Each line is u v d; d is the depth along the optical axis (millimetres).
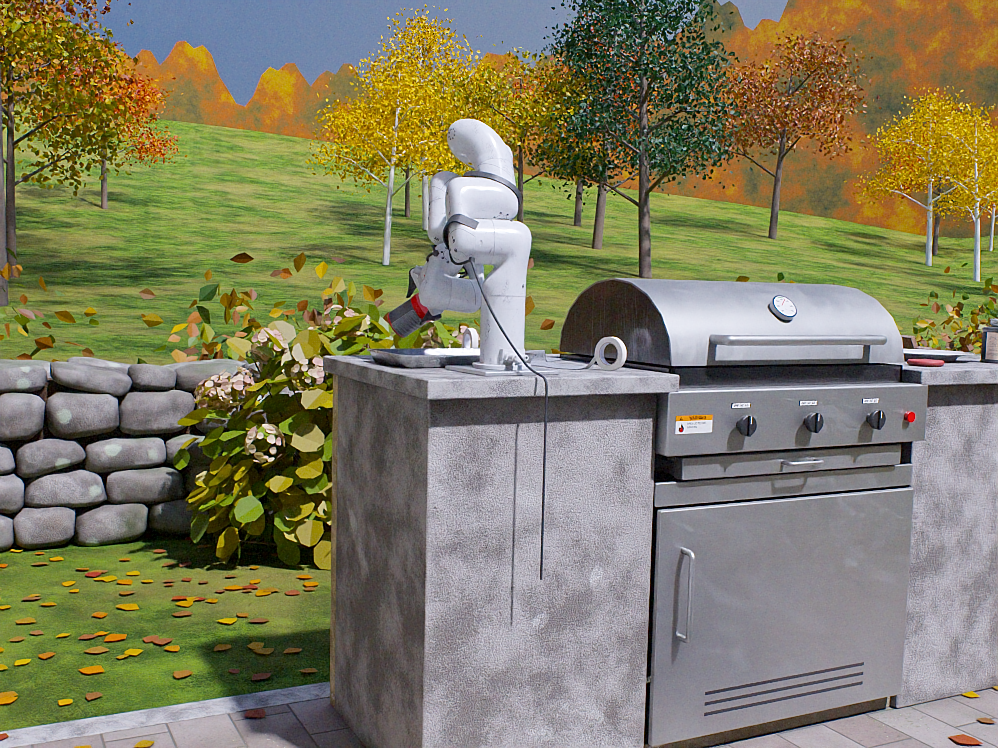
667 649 2350
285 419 4113
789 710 2535
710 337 2366
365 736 2432
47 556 4040
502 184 2220
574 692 2272
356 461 2452
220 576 3824
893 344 2627
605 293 2554
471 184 2198
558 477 2202
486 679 2170
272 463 4011
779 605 2488
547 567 2211
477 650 2154
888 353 2615
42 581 3707
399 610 2219
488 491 2131
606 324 2553
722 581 2403
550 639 2231
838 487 2559
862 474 2591
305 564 4015
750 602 2447
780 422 2411
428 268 2290
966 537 2792
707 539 2372
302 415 3902
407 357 2250
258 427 3937
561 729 2265
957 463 2749
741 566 2424
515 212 2234
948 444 2727
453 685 2136
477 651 2154
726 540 2397
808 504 2500
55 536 4122
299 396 4345
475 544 2129
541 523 2111
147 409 4259
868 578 2613
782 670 2512
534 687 2224
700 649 2393
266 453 4179
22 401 4052
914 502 2690
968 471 2771
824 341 2439
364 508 2408
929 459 2701
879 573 2629
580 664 2272
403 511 2187
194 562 4005
